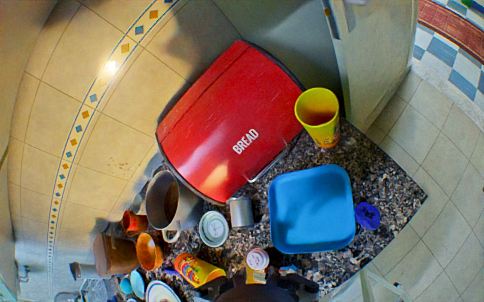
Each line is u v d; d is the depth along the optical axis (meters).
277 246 0.361
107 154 0.473
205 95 0.411
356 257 0.281
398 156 0.937
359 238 0.293
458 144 0.663
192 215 0.479
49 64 0.231
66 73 0.274
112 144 0.466
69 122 0.344
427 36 0.910
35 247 0.427
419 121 0.892
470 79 0.612
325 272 0.302
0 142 0.166
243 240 0.424
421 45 0.947
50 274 0.576
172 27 0.363
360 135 0.358
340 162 0.367
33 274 0.473
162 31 0.357
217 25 0.417
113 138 0.457
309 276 0.316
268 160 0.446
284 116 0.388
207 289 0.161
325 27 0.602
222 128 0.390
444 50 0.792
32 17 0.107
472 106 0.598
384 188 0.297
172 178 0.572
